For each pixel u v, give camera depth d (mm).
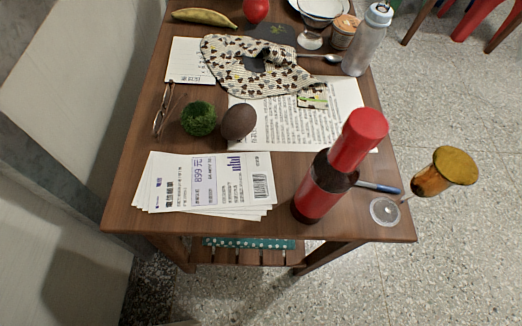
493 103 1701
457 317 1068
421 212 1279
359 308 1050
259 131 527
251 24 684
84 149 562
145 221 421
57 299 557
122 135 740
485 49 1947
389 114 1568
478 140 1537
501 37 1833
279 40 664
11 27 358
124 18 713
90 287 685
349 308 1046
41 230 500
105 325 779
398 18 2067
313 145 523
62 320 578
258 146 510
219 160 483
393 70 1763
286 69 601
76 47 516
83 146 558
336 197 340
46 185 438
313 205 374
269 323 995
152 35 934
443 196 1334
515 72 1880
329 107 576
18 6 367
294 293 1053
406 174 1376
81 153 552
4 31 348
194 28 660
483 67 1872
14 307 447
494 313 1089
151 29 921
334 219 453
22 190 451
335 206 465
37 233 490
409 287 1106
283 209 453
